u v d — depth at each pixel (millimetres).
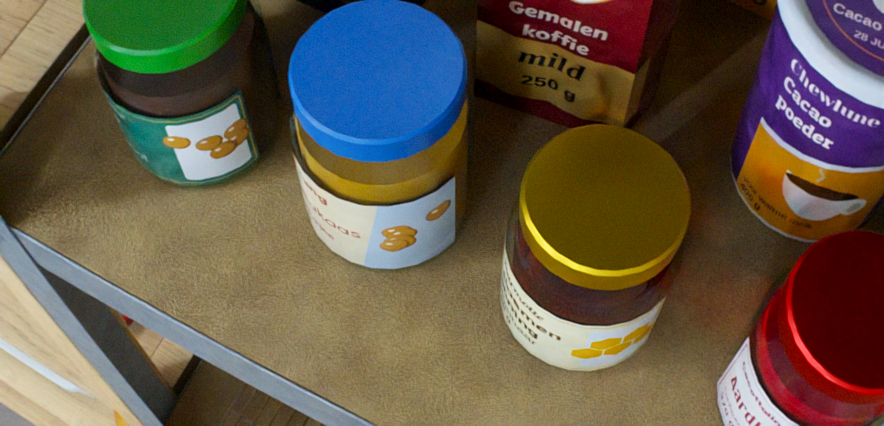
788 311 380
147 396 846
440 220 469
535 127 541
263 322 493
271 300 498
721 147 536
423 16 433
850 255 389
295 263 506
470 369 483
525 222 405
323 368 483
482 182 526
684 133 539
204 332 490
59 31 571
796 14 401
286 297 499
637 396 476
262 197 523
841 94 404
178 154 487
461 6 576
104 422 1321
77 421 1321
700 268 505
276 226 515
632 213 404
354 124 410
